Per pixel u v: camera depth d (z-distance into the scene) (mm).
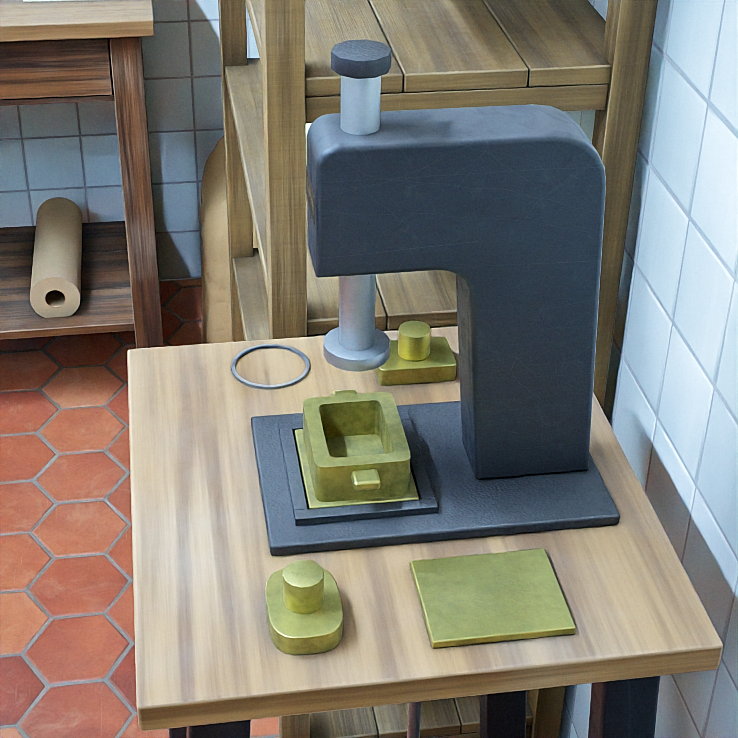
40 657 2361
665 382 1590
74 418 2936
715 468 1461
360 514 1254
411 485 1288
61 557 2574
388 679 1113
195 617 1167
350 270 1159
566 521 1265
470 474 1317
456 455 1341
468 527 1252
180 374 1469
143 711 1087
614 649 1145
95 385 3041
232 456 1353
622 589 1205
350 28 1604
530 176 1138
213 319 2866
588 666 1139
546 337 1228
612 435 1393
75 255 2924
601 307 1690
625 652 1143
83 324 2833
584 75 1525
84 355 3139
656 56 1545
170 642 1142
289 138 1504
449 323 1675
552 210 1159
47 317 2852
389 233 1146
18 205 3258
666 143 1534
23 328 2816
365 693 1115
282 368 1483
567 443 1299
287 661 1127
